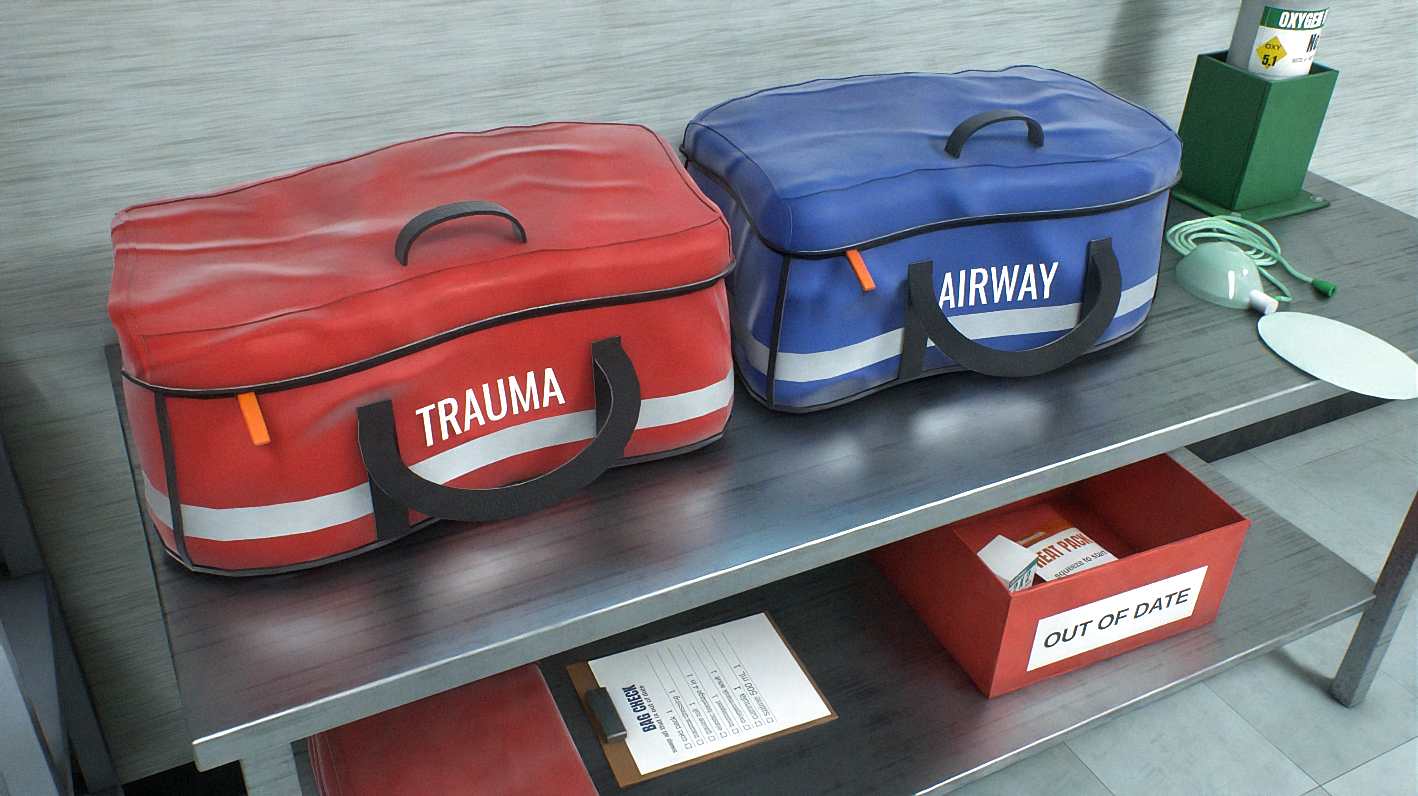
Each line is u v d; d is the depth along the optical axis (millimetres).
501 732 1539
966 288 1339
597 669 1749
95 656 1589
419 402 1066
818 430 1300
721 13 1545
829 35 1636
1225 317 1544
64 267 1329
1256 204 1814
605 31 1483
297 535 1050
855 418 1321
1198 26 1953
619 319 1138
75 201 1300
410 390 1057
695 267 1143
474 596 1066
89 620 1559
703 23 1540
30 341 1351
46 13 1202
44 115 1246
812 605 1885
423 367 1059
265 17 1296
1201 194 1843
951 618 1783
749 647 1797
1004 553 1868
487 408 1115
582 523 1155
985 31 1757
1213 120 1793
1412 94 2309
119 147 1294
